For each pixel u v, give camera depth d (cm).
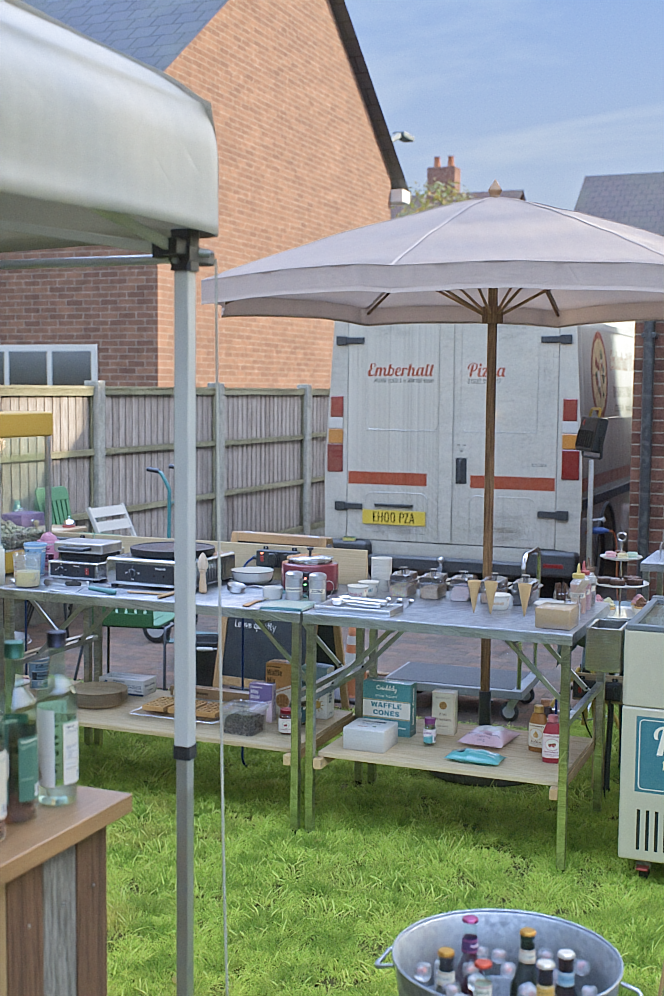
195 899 416.3
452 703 507.2
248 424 1217.5
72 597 515.3
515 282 437.0
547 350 955.1
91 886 227.0
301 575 504.1
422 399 995.0
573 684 532.6
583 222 487.0
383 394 1006.9
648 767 433.4
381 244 475.0
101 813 221.4
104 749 594.8
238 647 659.6
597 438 580.9
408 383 998.4
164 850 467.7
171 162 217.2
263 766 570.6
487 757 467.9
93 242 243.4
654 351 783.2
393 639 519.3
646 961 380.8
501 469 975.3
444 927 242.5
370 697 510.1
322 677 508.9
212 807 511.4
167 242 230.3
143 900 418.5
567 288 437.1
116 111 201.1
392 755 480.1
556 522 962.3
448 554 996.4
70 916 221.2
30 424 570.6
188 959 246.2
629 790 436.5
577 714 459.1
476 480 983.3
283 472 1296.5
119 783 540.4
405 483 1005.4
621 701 529.5
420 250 447.7
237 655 659.2
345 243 499.7
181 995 247.0
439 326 985.2
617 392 1097.1
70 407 942.1
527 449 966.5
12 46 179.9
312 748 481.0
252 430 1225.8
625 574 1187.2
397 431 1004.8
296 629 479.7
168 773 559.8
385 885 434.2
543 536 966.8
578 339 949.6
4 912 203.2
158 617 690.9
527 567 960.0
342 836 480.1
